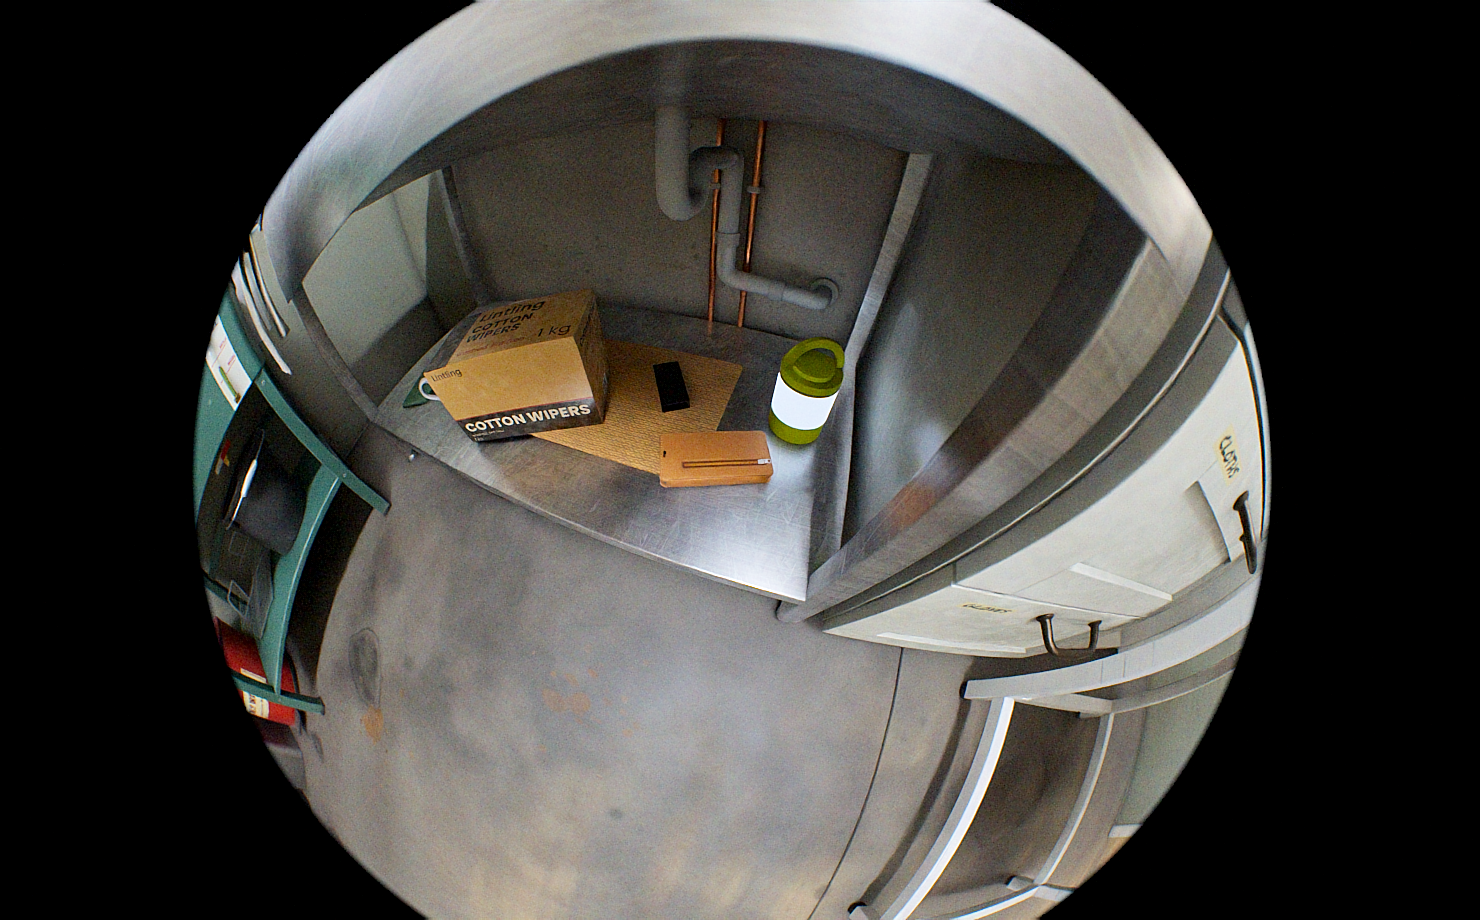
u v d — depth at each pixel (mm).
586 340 394
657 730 418
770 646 513
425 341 873
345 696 247
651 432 484
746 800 355
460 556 532
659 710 438
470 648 437
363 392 418
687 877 247
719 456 445
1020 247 138
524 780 318
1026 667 464
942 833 217
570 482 433
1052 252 103
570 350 359
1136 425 60
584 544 586
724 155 286
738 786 371
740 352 617
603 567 566
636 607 532
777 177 405
